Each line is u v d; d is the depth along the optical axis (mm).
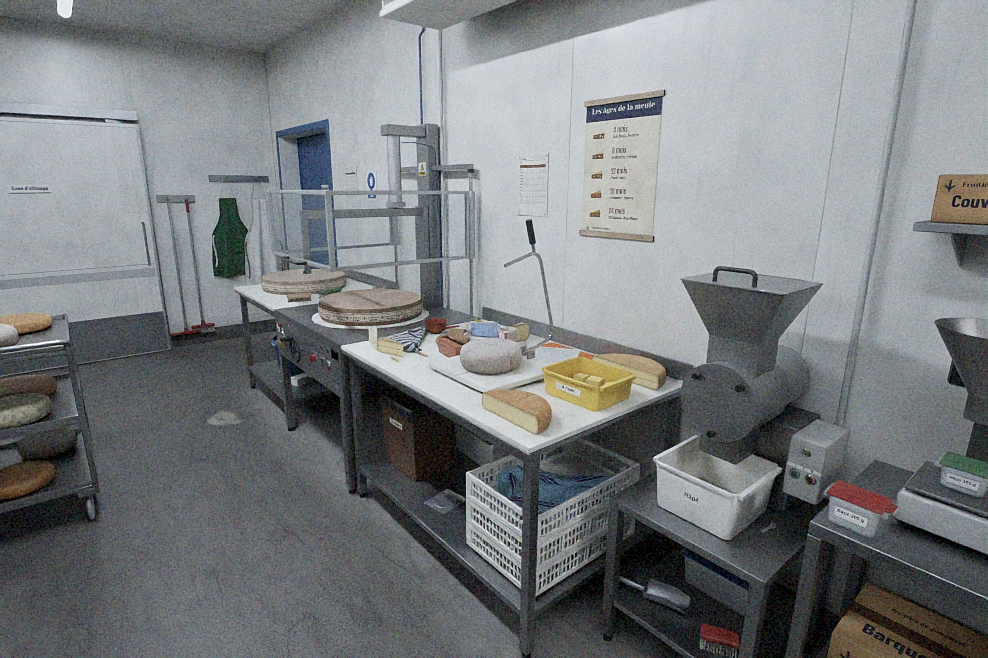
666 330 2280
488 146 3001
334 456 3327
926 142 1508
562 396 2007
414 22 2797
